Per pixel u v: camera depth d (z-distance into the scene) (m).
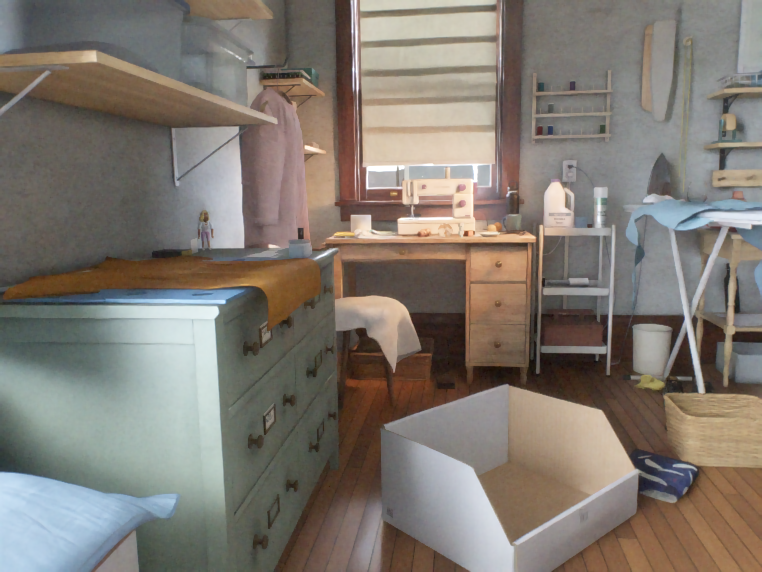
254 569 1.348
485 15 3.437
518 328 3.141
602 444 1.995
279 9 3.436
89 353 1.172
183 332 1.135
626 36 3.347
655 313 3.551
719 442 2.219
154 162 2.044
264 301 1.412
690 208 2.413
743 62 3.278
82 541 0.863
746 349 3.396
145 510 0.987
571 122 3.450
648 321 3.546
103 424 1.192
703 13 3.282
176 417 1.170
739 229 2.848
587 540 1.747
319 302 1.958
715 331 3.504
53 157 1.537
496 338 3.163
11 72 1.150
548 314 3.622
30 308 1.149
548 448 2.153
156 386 1.165
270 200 2.220
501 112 3.493
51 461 1.219
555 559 1.648
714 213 2.271
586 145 3.458
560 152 3.482
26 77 1.202
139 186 1.949
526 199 3.545
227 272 1.467
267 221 2.223
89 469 1.211
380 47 3.534
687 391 3.065
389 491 1.873
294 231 2.371
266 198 2.221
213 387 1.142
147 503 1.066
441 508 1.707
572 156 3.477
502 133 3.504
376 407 2.911
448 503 1.684
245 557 1.291
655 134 3.404
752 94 3.171
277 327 1.510
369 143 3.621
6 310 1.156
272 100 2.293
